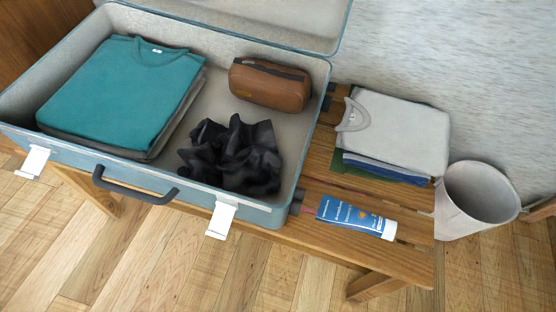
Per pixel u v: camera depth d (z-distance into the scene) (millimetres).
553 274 1120
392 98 822
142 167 586
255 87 765
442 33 780
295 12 797
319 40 809
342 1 743
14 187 1192
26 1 854
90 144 700
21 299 1000
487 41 766
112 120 711
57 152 656
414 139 757
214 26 808
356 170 752
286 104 778
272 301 1020
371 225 648
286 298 1026
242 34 798
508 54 777
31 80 709
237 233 1131
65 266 1053
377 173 731
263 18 837
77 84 754
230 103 840
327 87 756
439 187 1022
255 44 800
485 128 983
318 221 684
